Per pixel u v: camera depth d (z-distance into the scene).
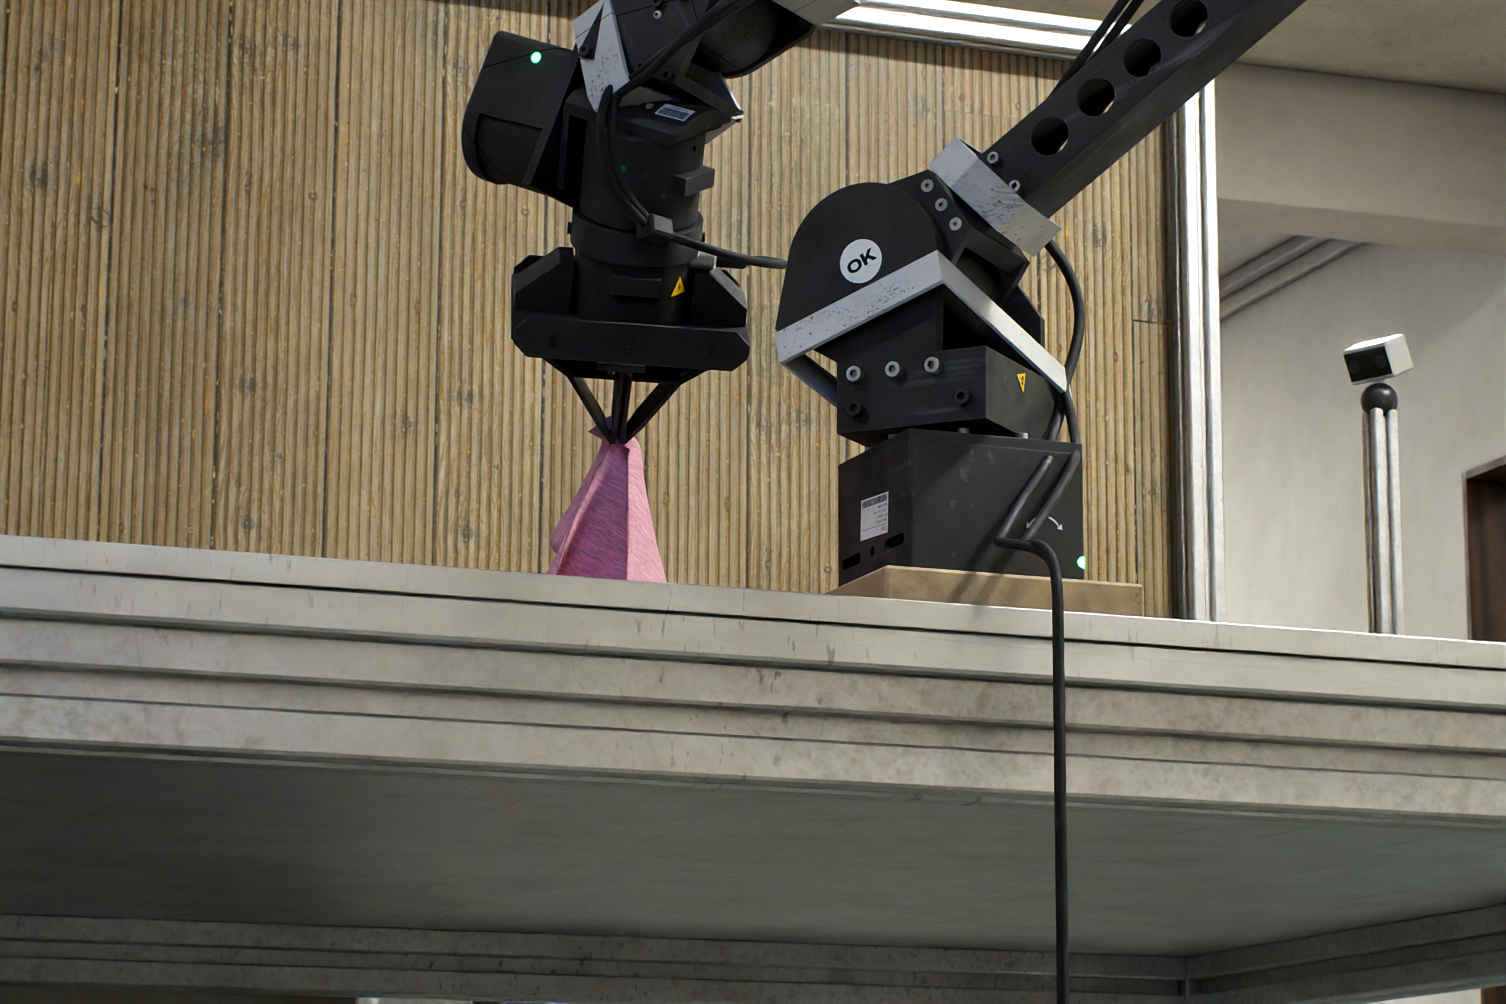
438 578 1.498
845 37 3.086
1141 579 3.085
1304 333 8.101
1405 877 2.374
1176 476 3.114
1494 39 6.779
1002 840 2.180
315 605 1.479
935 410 1.637
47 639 1.448
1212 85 3.170
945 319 1.680
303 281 2.875
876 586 1.592
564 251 1.801
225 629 1.474
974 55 3.126
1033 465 1.641
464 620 1.500
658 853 2.253
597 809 2.041
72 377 2.795
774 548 2.972
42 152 2.821
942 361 1.640
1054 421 1.682
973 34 3.096
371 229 2.903
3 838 2.187
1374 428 2.771
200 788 1.958
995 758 1.583
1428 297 7.582
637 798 1.993
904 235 1.661
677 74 1.737
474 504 2.889
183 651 1.466
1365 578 7.752
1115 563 3.080
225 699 1.480
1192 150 3.150
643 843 2.201
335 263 2.887
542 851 2.245
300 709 1.490
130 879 2.413
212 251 2.853
